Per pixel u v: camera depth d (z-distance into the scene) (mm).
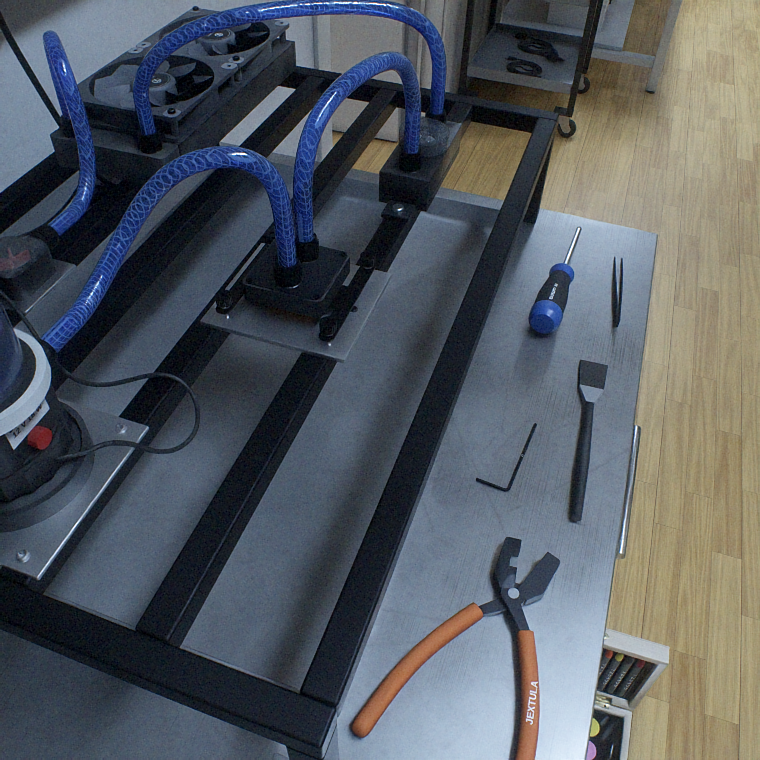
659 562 1539
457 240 801
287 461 584
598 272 773
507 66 2801
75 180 871
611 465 594
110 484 422
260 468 422
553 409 635
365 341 684
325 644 350
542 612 502
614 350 689
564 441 610
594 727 1281
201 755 431
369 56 2543
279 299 490
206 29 742
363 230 809
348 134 702
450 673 471
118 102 647
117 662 340
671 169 2693
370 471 579
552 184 2586
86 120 639
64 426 393
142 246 568
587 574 524
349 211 834
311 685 336
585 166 2684
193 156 648
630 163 2712
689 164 2726
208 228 803
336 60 2592
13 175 795
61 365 482
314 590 506
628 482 728
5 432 345
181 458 582
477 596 510
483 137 2812
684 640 1418
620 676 1237
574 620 499
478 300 534
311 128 1586
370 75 2593
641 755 1265
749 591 1495
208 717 446
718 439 1782
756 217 2487
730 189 2610
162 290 727
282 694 333
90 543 526
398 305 721
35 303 514
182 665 341
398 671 458
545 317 678
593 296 745
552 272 738
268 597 502
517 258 786
